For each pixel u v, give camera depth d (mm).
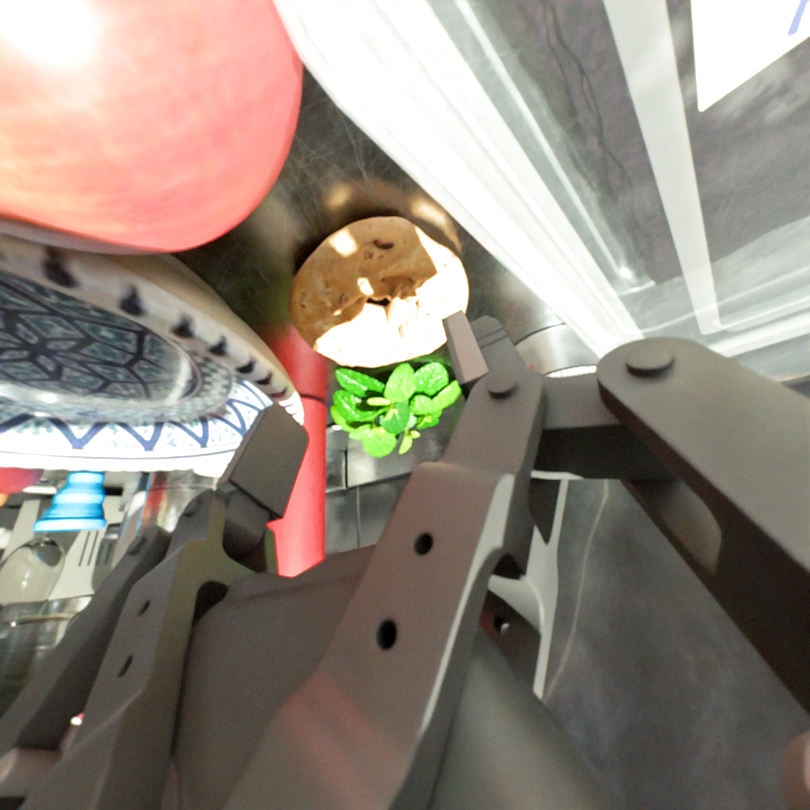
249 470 90
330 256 123
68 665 60
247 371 127
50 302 136
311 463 272
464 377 61
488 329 77
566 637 241
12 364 183
